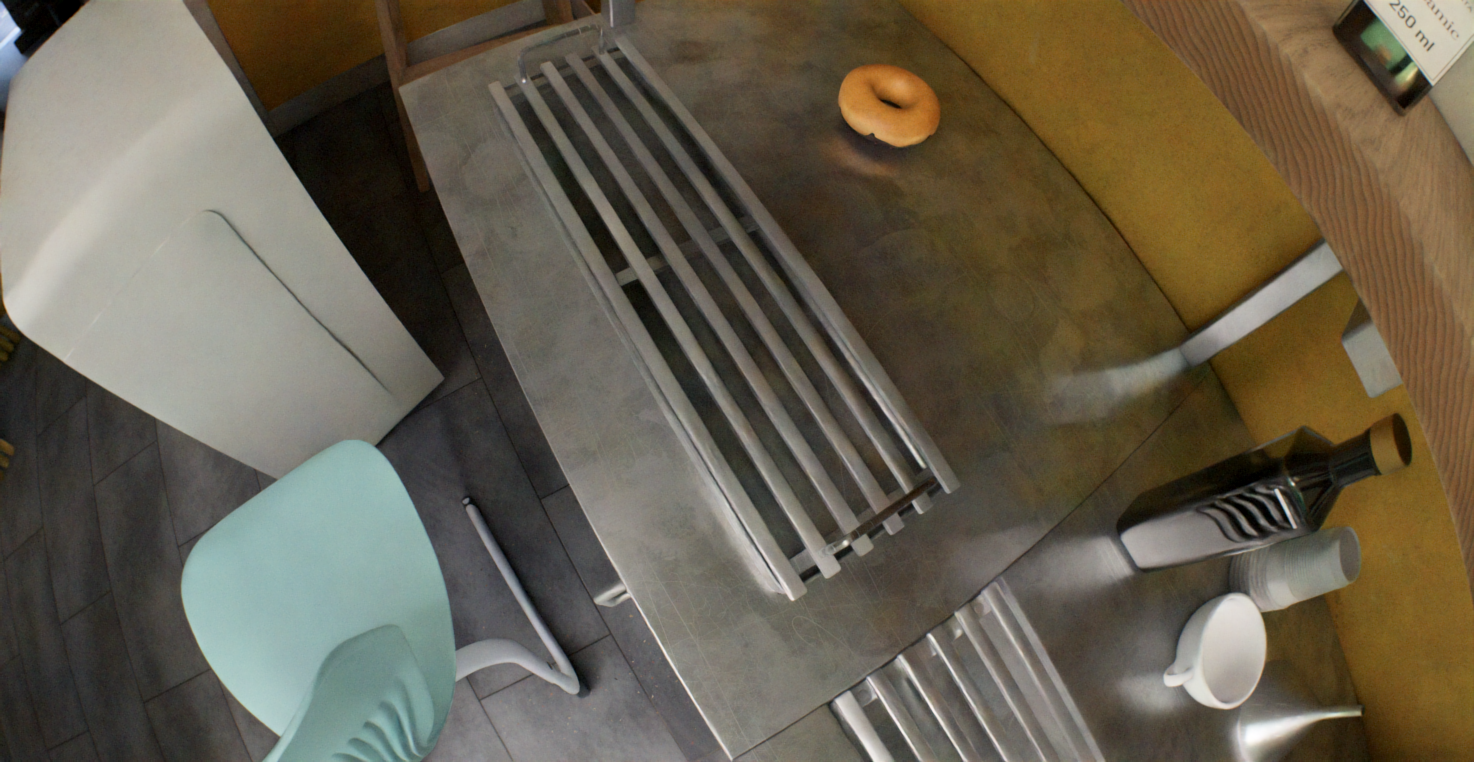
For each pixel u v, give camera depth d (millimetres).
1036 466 453
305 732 361
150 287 491
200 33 467
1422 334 100
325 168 1436
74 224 369
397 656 494
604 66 521
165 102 424
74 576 931
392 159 1461
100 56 458
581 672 1074
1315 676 397
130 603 951
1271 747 343
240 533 691
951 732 374
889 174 546
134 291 472
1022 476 449
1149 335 516
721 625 390
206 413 680
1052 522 437
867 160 549
